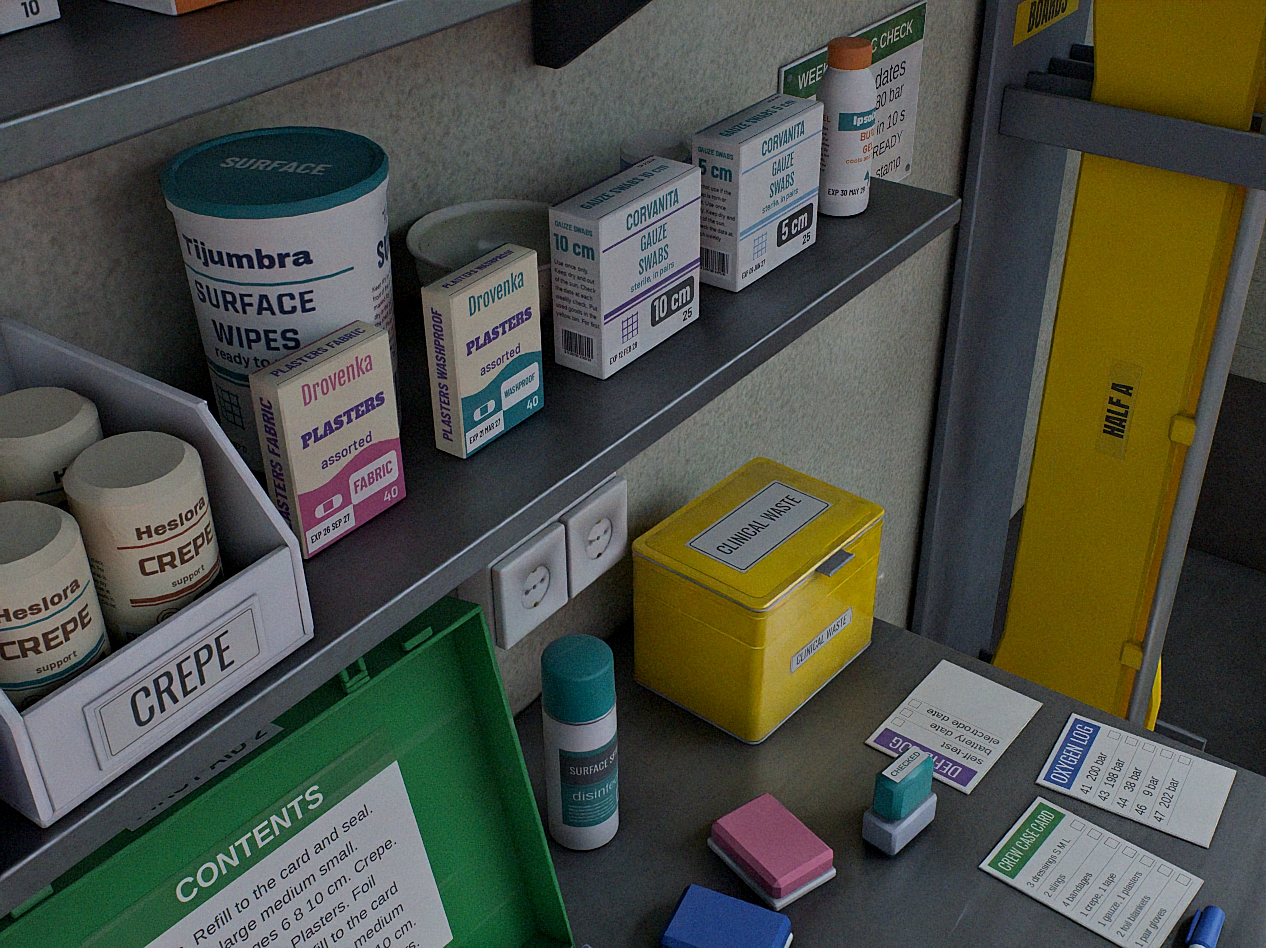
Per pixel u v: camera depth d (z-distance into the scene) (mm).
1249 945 1137
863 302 1711
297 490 770
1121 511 1972
